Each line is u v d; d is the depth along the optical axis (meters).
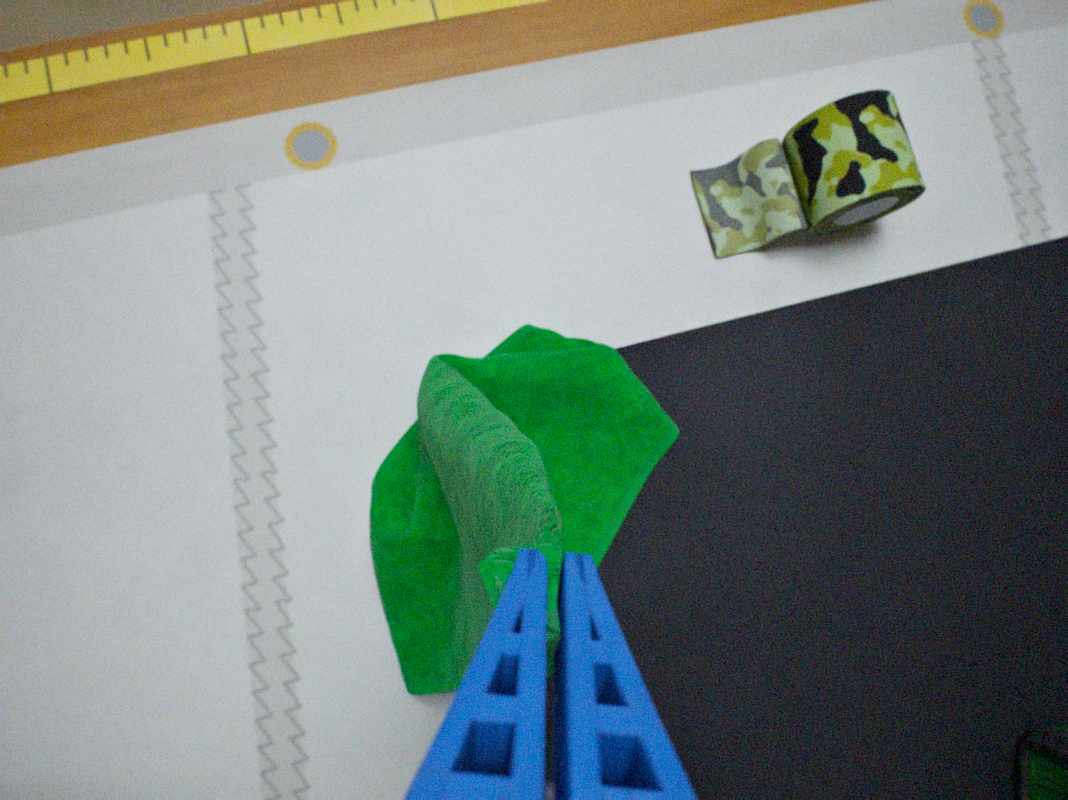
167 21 0.345
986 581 0.343
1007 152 0.383
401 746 0.308
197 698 0.302
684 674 0.322
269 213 0.336
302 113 0.345
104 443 0.314
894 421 0.350
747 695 0.323
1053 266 0.372
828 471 0.343
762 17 0.380
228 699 0.304
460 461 0.180
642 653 0.321
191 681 0.303
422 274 0.339
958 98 0.384
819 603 0.333
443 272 0.341
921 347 0.357
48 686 0.297
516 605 0.085
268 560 0.314
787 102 0.373
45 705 0.296
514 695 0.076
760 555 0.333
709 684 0.322
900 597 0.337
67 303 0.321
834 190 0.321
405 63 0.355
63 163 0.329
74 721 0.296
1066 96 0.392
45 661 0.298
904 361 0.355
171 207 0.332
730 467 0.338
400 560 0.298
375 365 0.331
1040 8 0.399
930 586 0.340
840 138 0.317
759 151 0.345
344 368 0.329
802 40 0.379
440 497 0.305
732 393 0.343
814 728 0.324
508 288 0.343
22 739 0.293
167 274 0.327
